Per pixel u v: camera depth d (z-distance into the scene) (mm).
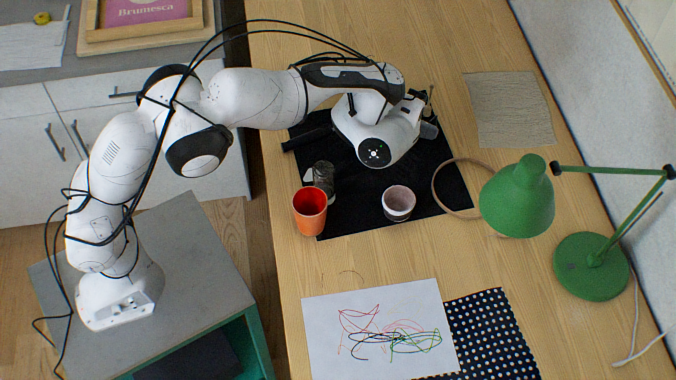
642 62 1296
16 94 1906
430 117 1677
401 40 1842
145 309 1554
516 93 1724
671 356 1321
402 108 1421
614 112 1436
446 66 1782
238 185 2473
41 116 1999
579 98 1594
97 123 2068
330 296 1394
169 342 1512
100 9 1926
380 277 1420
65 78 1833
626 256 1465
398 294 1396
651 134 1301
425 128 1494
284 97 1175
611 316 1360
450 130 1654
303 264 1440
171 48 1860
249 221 2551
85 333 1525
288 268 1435
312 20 1892
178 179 2381
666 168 1134
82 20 1909
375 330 1349
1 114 1962
